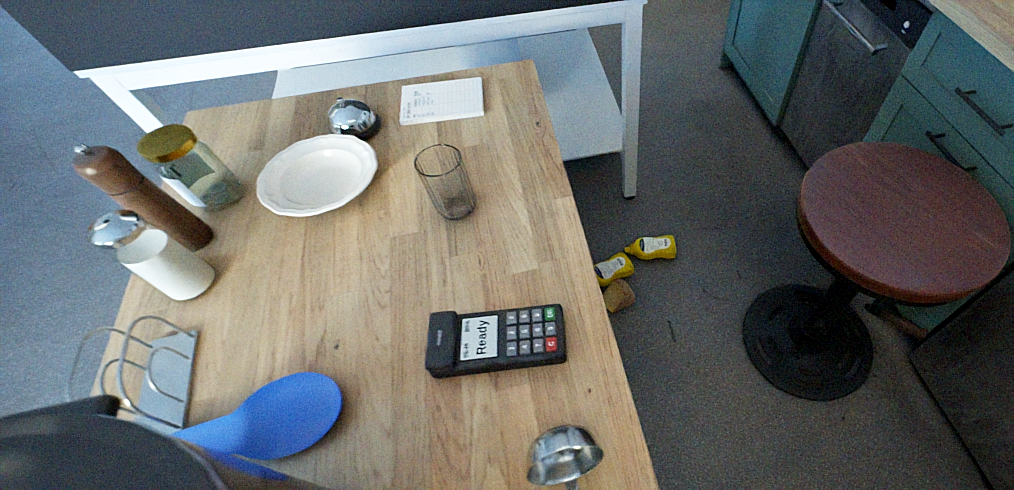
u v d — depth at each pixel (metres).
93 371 1.549
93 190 1.979
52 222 1.885
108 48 1.072
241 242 0.713
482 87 0.920
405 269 0.688
